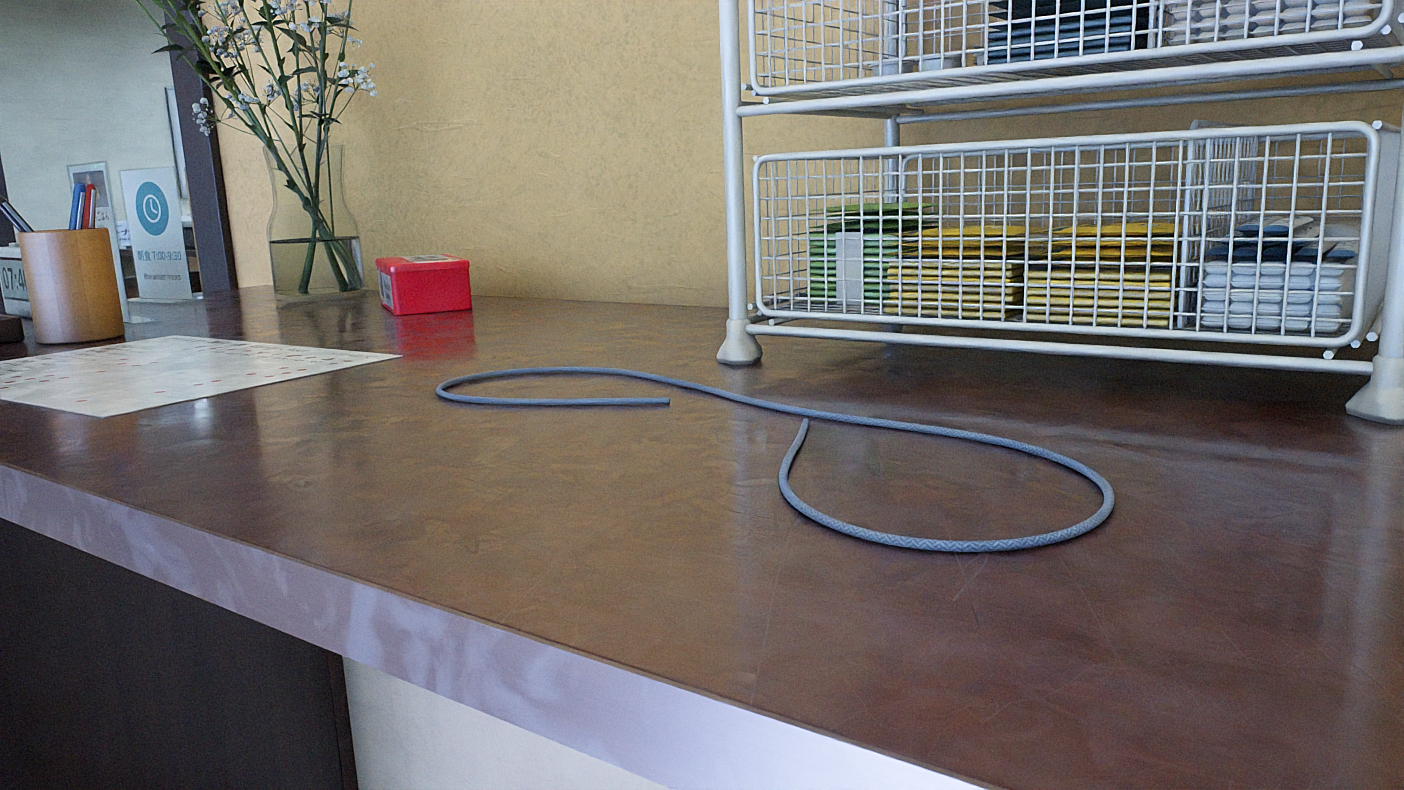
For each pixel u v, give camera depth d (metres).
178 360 0.752
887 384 0.571
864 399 0.535
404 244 1.246
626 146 1.012
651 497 0.383
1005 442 0.431
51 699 1.198
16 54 5.236
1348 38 0.440
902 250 0.633
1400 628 0.253
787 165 0.658
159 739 1.306
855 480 0.394
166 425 0.540
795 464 0.419
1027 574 0.296
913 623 0.267
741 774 0.232
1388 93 0.641
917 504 0.363
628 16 0.980
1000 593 0.284
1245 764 0.199
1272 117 0.681
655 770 0.249
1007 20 0.563
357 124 1.256
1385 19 0.430
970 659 0.246
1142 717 0.217
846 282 0.653
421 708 1.419
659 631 0.268
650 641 0.263
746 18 0.904
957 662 0.245
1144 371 0.578
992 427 0.467
